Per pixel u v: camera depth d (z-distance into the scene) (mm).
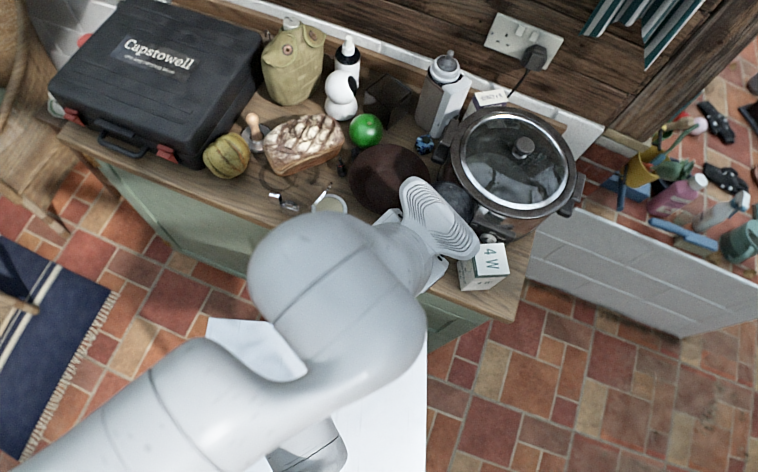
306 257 207
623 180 1157
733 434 1697
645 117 923
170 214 1234
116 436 169
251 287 218
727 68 1712
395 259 293
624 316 1863
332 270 210
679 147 1480
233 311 1684
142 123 818
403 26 960
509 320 871
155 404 177
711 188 1425
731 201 1202
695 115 1559
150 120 823
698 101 1595
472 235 370
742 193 1172
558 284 1841
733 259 1247
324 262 208
